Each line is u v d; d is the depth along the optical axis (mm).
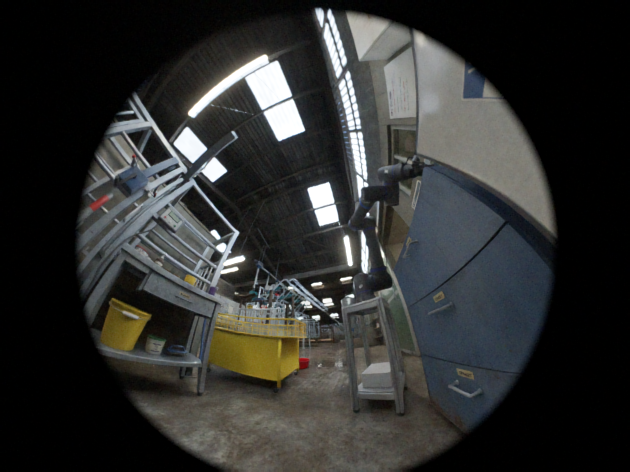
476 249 162
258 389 657
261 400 498
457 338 205
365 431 221
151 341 292
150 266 372
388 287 955
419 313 458
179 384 334
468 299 187
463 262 206
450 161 123
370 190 605
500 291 100
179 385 325
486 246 134
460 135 81
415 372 663
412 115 482
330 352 3100
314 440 201
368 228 1123
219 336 977
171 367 475
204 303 685
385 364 621
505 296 87
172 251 1254
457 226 211
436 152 143
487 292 132
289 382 899
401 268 635
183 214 1493
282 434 225
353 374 536
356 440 180
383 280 954
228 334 997
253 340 965
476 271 165
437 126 109
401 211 1245
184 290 564
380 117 832
